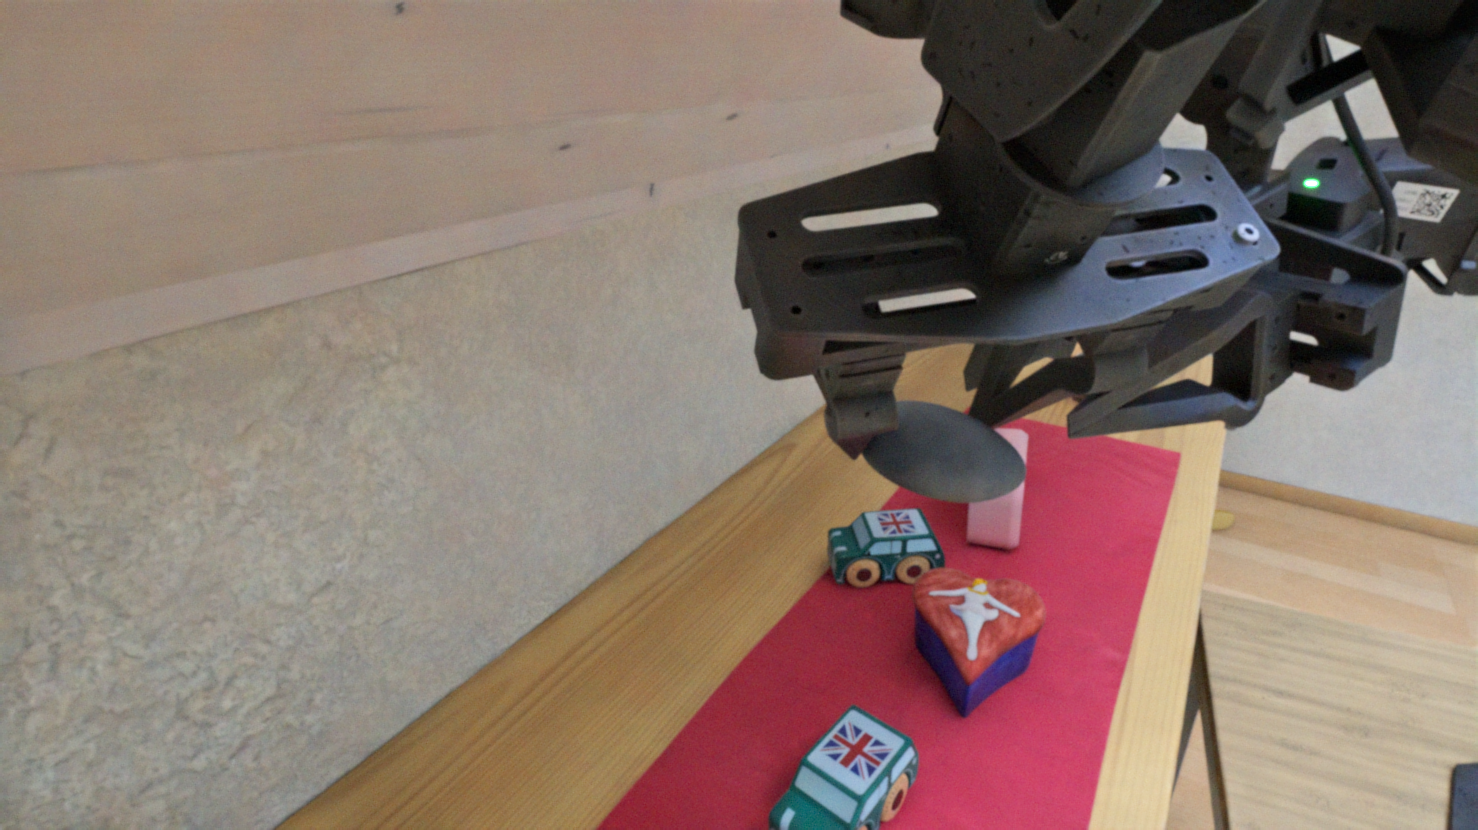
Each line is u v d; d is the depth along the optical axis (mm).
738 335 811
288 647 454
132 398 361
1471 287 353
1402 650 646
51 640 354
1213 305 232
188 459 387
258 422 412
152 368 365
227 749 435
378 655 509
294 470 434
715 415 805
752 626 627
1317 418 1675
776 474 854
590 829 464
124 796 395
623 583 680
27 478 334
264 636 440
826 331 185
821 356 199
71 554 354
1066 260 200
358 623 491
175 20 221
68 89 223
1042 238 188
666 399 725
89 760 378
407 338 478
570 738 526
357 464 467
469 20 297
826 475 851
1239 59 282
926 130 1117
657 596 664
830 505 794
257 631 436
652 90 456
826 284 192
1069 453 889
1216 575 1517
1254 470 1781
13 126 224
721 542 736
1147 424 278
